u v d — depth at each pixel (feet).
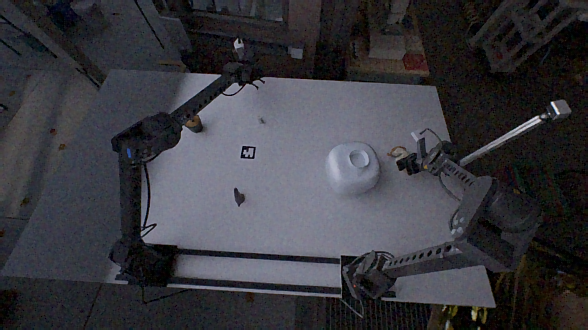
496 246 1.113
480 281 2.639
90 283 5.104
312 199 3.025
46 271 2.620
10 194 5.938
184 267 2.658
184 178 3.125
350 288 2.432
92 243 2.754
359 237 2.828
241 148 3.334
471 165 6.483
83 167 3.173
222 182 3.108
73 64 5.638
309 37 3.597
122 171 1.745
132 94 3.731
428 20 9.220
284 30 3.560
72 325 4.773
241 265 2.675
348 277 2.369
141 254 2.123
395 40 4.700
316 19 3.309
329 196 3.046
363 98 3.764
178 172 3.161
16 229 5.571
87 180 3.093
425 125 3.553
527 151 6.703
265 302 4.997
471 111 7.298
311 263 2.695
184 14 3.646
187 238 2.794
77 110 7.097
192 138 3.395
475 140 6.838
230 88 3.815
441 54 8.392
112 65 7.926
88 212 2.911
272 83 3.874
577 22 6.360
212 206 2.966
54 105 7.166
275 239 2.804
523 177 6.029
